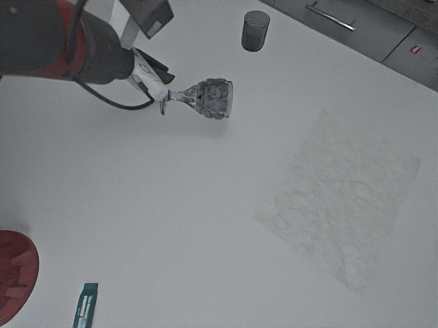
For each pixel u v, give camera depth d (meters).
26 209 0.510
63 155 0.562
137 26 0.265
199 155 0.567
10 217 0.503
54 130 0.589
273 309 0.441
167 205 0.517
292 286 0.457
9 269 0.432
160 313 0.436
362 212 0.517
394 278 0.466
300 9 0.824
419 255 0.484
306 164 0.561
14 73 0.195
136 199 0.522
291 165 0.559
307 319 0.436
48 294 0.447
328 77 0.670
